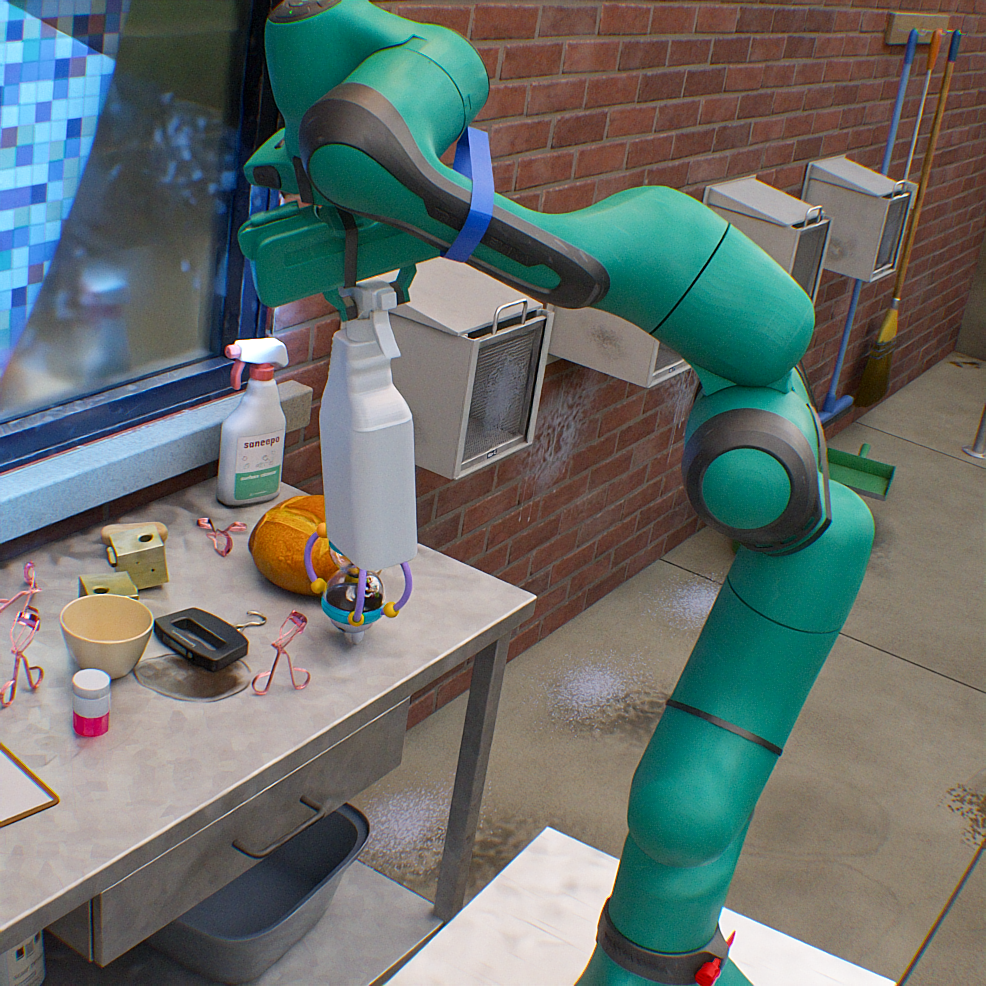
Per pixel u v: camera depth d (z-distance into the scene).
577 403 3.306
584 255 1.065
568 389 3.238
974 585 4.249
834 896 2.827
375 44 1.089
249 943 1.959
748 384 1.138
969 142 5.518
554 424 3.236
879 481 4.889
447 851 2.217
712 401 1.149
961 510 4.768
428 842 2.823
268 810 1.636
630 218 1.082
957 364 6.307
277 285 1.256
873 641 3.842
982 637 3.947
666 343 1.137
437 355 2.363
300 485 2.498
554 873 1.660
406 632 1.902
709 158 3.448
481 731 2.105
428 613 1.956
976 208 5.958
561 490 3.397
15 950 1.893
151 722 1.632
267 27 1.103
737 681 1.220
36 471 1.927
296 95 1.121
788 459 1.083
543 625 3.583
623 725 3.309
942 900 2.850
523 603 2.020
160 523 1.995
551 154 2.816
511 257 1.068
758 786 1.244
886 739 3.398
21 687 1.650
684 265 1.086
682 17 3.077
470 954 1.514
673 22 3.050
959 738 3.442
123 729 1.610
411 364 2.399
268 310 2.276
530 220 1.060
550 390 3.167
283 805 1.660
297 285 1.263
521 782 3.053
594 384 3.344
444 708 3.270
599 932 1.410
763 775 1.244
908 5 4.332
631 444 3.654
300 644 1.836
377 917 2.253
